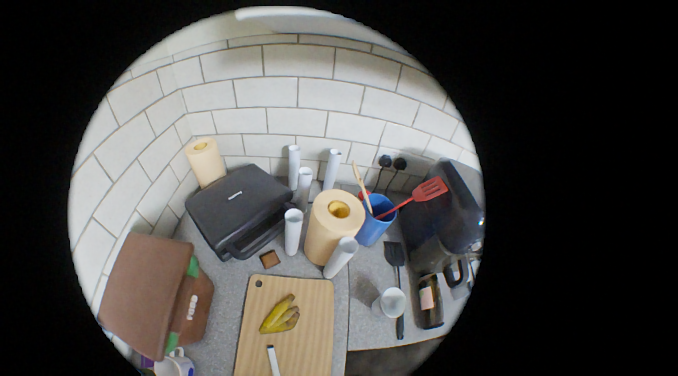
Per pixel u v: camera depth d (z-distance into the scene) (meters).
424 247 0.394
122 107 0.272
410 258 0.457
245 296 0.449
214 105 0.505
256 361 0.333
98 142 0.236
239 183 0.549
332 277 0.463
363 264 0.489
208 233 0.438
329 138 0.555
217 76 0.420
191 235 0.574
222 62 0.382
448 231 0.306
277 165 0.689
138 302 0.230
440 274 0.430
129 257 0.284
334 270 0.406
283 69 0.391
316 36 0.297
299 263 0.504
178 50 0.337
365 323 0.383
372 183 0.674
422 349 0.842
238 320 0.408
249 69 0.400
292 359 0.334
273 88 0.443
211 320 0.405
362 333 0.367
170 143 0.497
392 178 0.603
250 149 0.643
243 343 0.361
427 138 0.446
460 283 0.297
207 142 0.575
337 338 0.368
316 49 0.329
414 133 0.451
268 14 0.111
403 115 0.417
